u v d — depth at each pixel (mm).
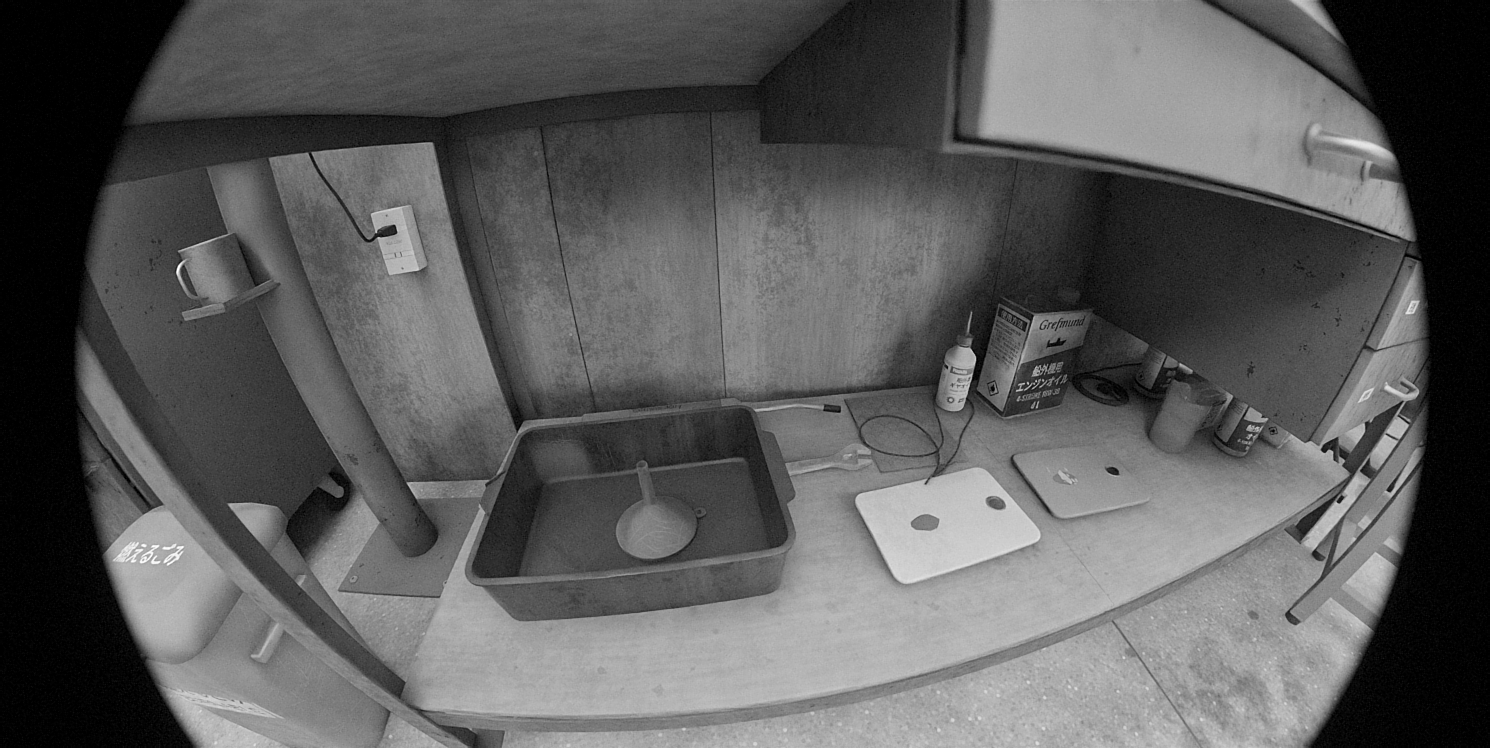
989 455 726
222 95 169
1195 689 453
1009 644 425
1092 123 142
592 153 667
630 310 817
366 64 221
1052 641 445
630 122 651
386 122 429
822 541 585
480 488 952
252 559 235
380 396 825
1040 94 135
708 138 682
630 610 477
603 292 791
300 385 530
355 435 610
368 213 641
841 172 737
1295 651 438
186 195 439
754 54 386
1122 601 445
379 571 705
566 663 423
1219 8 122
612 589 445
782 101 440
